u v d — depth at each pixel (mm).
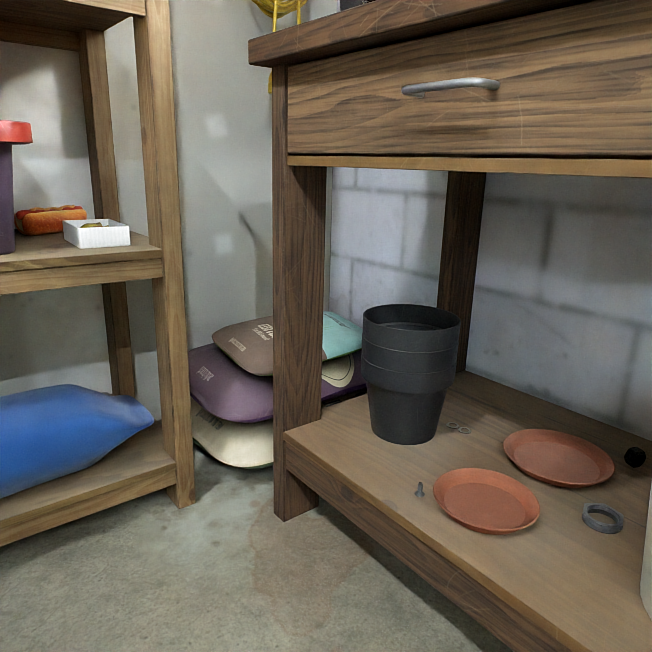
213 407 1135
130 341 1268
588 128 473
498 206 1174
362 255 1553
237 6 1298
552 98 494
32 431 894
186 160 1312
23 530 891
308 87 770
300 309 937
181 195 1325
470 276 1223
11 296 1146
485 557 680
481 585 665
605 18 448
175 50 1233
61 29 1066
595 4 452
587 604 611
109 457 1049
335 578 905
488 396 1157
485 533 720
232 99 1347
